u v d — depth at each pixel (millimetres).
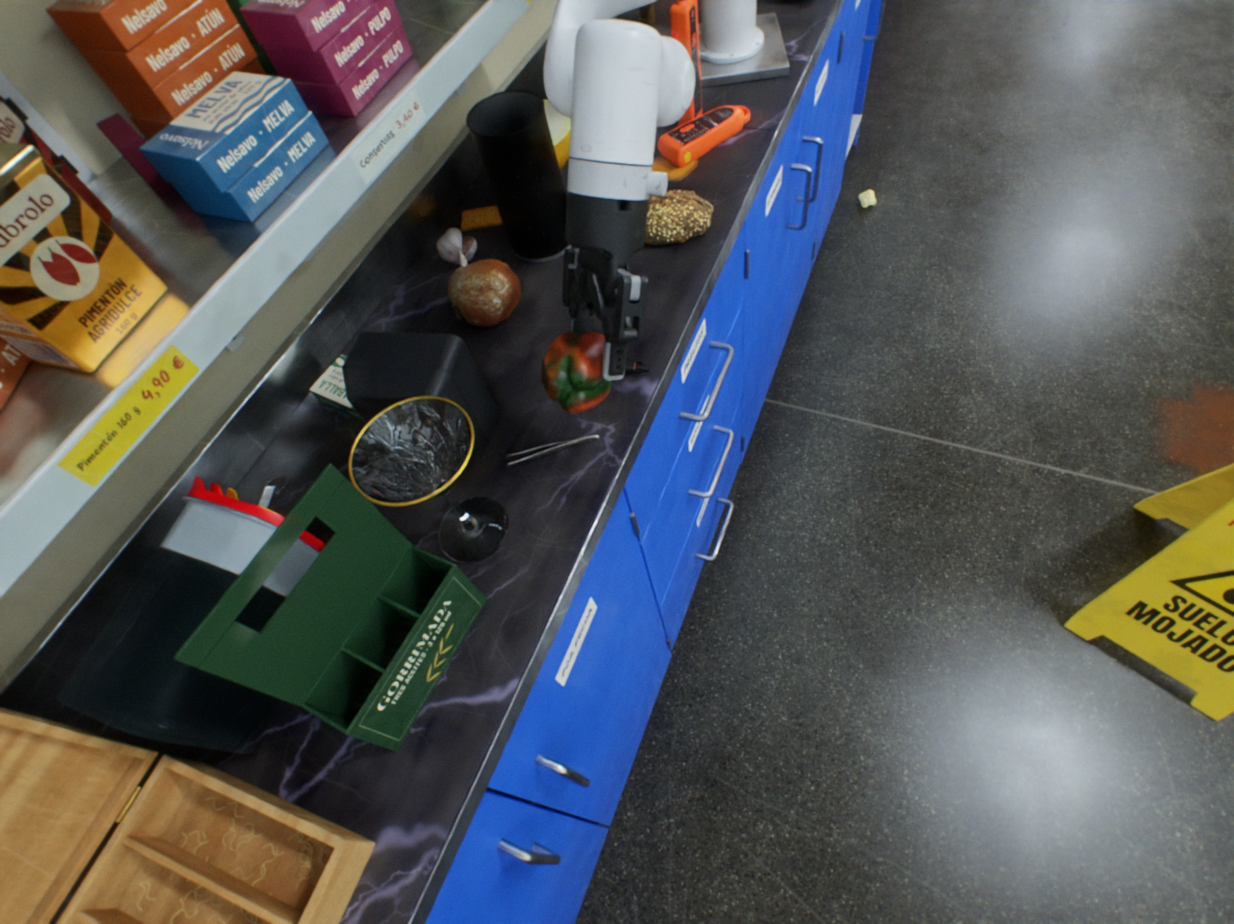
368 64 590
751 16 1119
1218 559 1158
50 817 536
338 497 519
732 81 1146
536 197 875
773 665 1477
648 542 971
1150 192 2111
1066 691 1372
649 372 824
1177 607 1248
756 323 1341
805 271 1854
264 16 531
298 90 585
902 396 1817
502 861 726
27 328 411
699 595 1587
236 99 514
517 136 801
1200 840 1211
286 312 836
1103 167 2202
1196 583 1203
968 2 2866
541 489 752
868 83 2638
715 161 1037
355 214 899
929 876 1235
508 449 788
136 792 574
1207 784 1255
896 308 1990
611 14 675
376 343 701
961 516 1608
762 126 1071
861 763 1350
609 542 793
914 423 1766
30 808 524
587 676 852
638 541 932
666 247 944
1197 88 2357
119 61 531
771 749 1386
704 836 1317
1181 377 1735
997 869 1227
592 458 765
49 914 527
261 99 509
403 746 618
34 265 404
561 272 945
